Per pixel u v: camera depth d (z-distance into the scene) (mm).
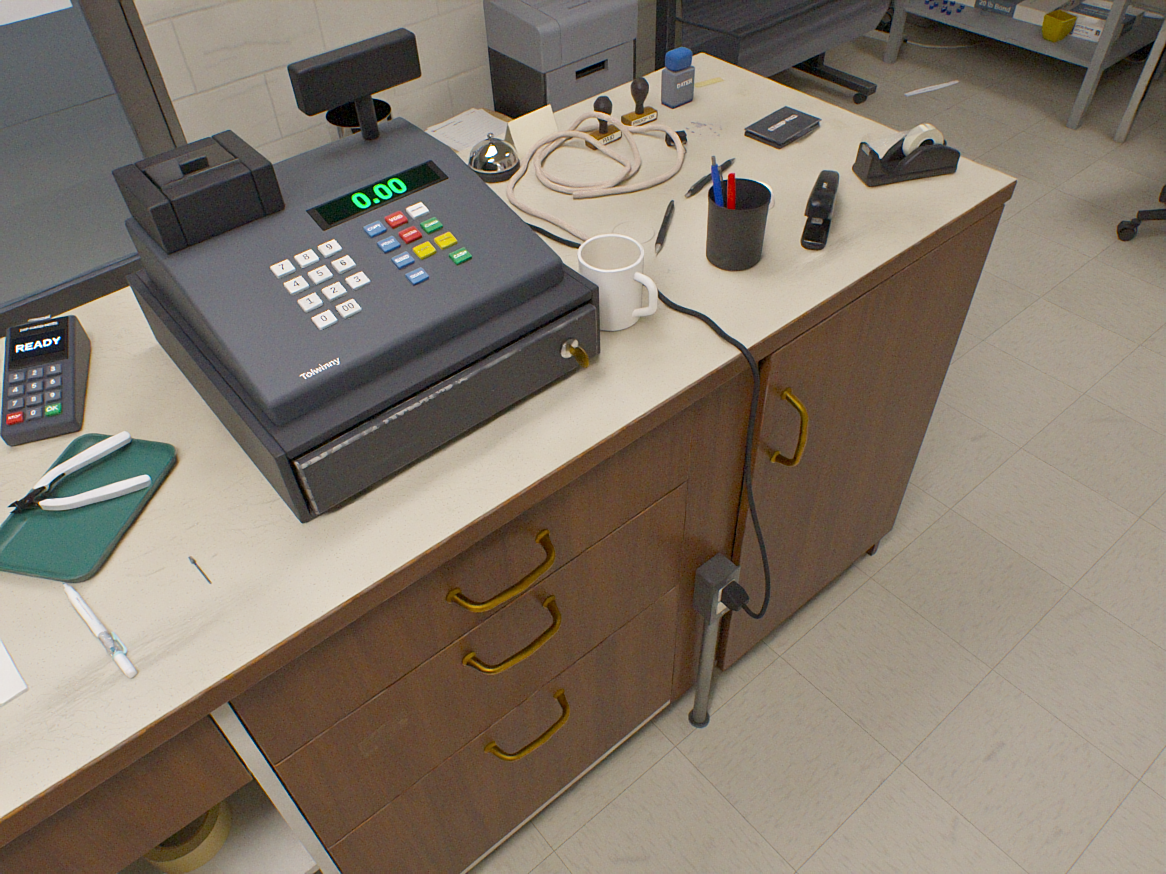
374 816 1159
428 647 1022
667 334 1114
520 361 977
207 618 842
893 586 1963
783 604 1732
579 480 1037
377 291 947
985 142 3342
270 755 937
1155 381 2391
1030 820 1600
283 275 941
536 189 1377
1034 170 3186
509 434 1000
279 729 922
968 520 2084
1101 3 3493
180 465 986
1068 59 3295
